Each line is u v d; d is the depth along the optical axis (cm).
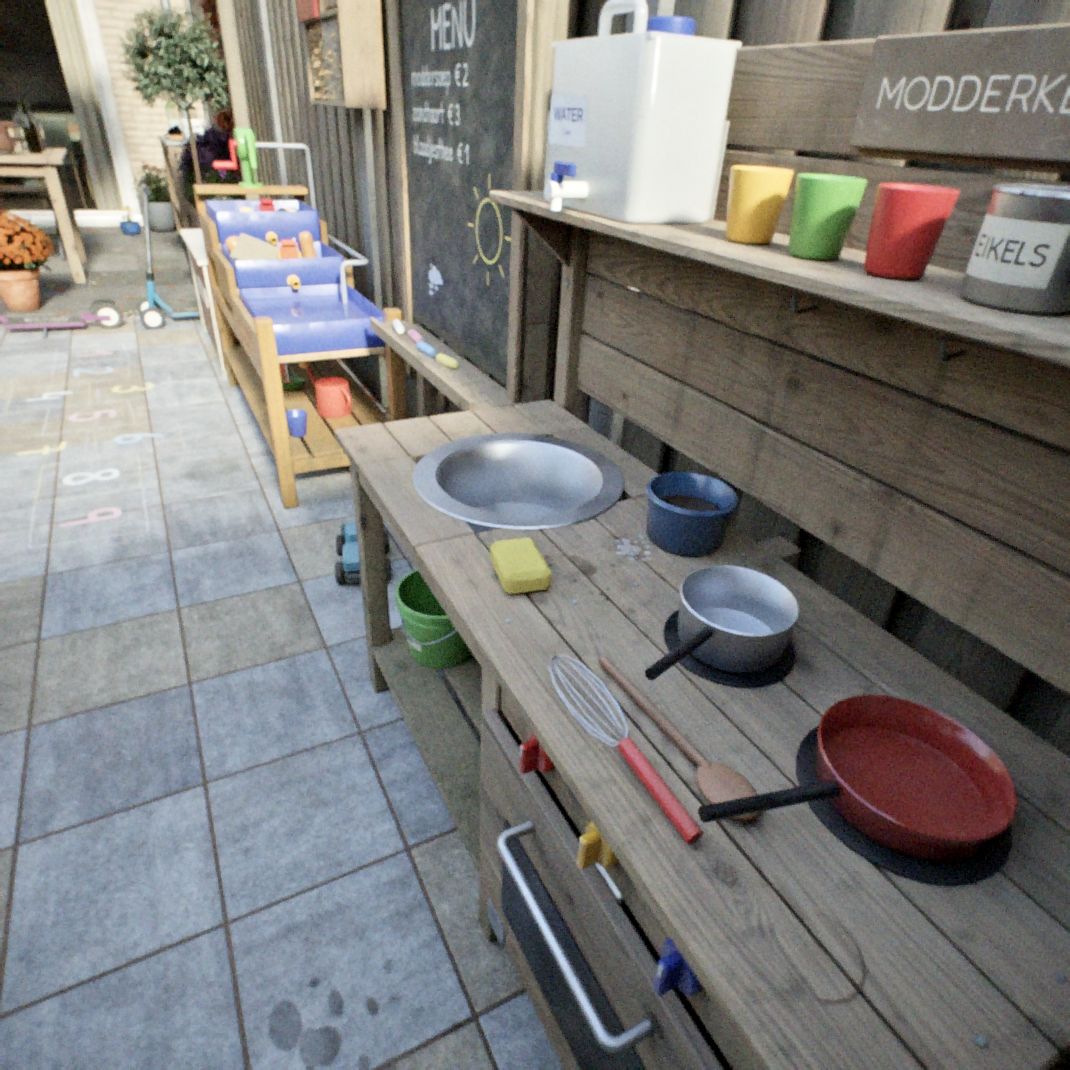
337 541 200.3
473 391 160.1
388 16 218.7
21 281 395.1
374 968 107.0
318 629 175.1
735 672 76.2
